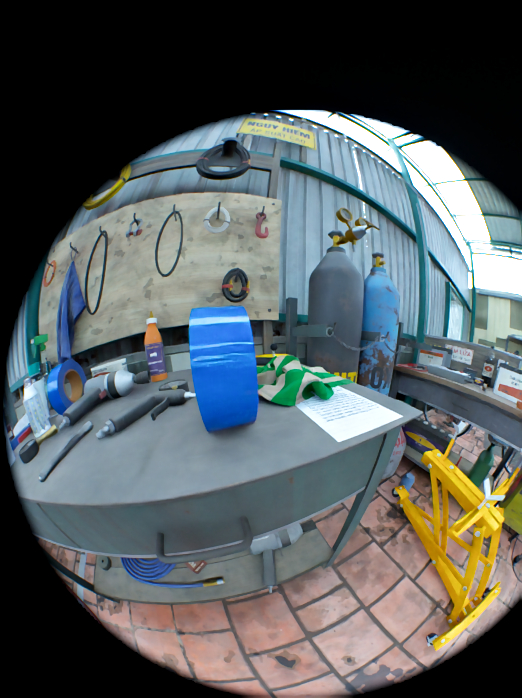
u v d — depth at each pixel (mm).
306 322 839
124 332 372
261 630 265
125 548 96
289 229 630
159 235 260
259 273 526
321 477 195
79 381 191
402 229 870
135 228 201
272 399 237
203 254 401
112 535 84
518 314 1215
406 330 1369
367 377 726
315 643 213
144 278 333
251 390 126
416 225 795
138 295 349
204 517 137
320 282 477
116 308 318
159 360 374
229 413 129
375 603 356
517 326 1346
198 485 102
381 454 253
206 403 112
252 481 114
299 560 502
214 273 455
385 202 697
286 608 375
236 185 366
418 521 653
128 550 99
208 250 402
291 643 215
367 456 230
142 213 175
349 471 222
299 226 653
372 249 890
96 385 209
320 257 792
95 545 67
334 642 209
